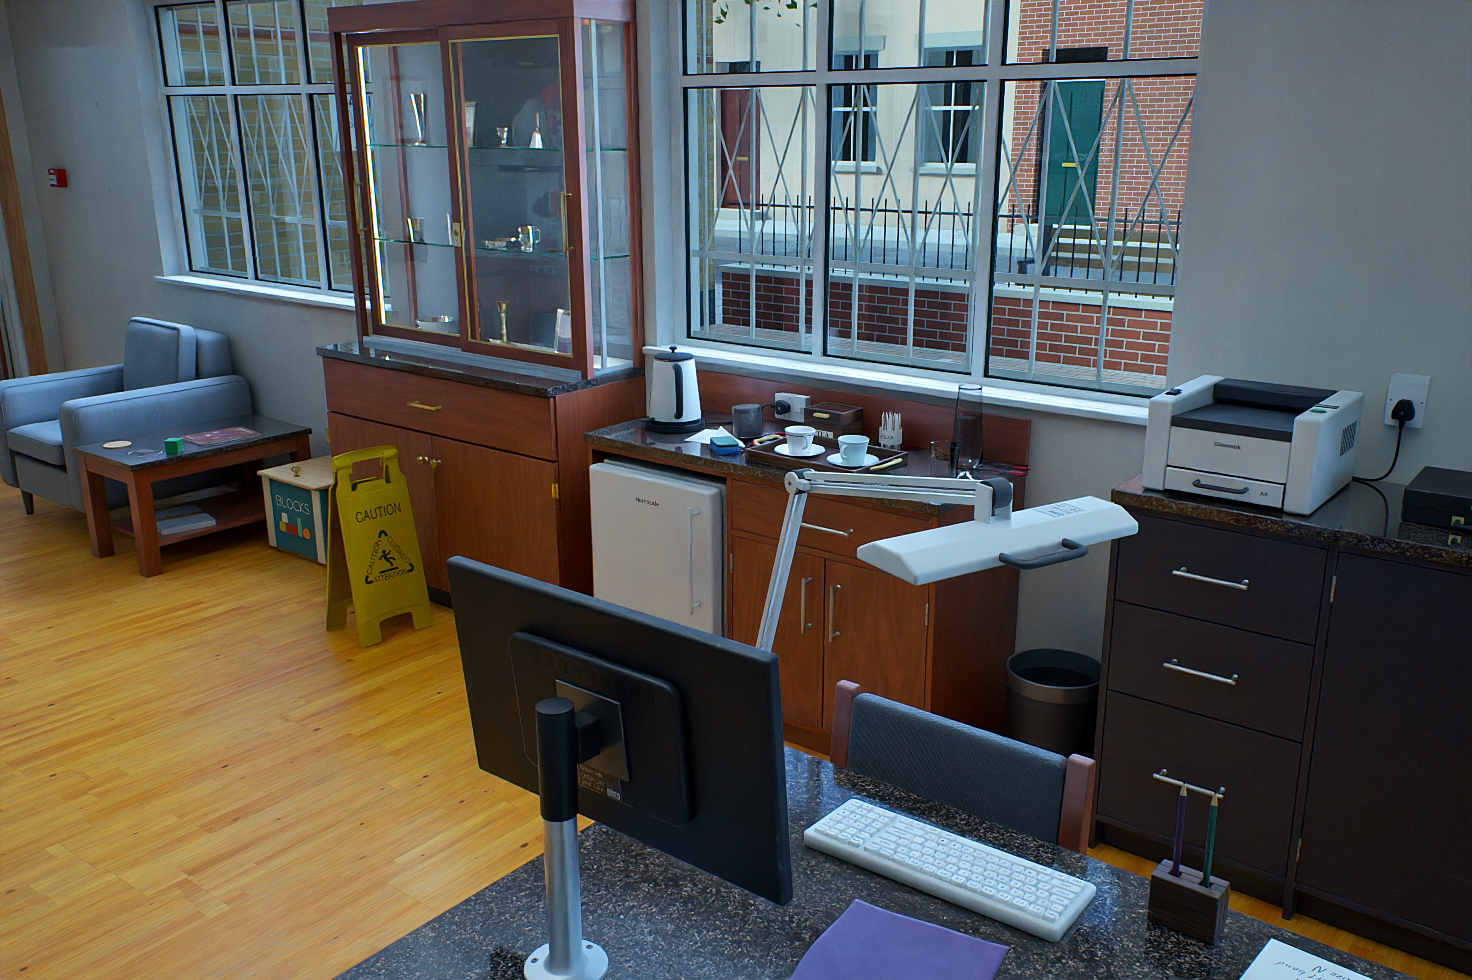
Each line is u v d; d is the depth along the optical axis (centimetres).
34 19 620.7
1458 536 249.3
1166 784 290.5
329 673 404.2
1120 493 280.3
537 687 146.7
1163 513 276.5
